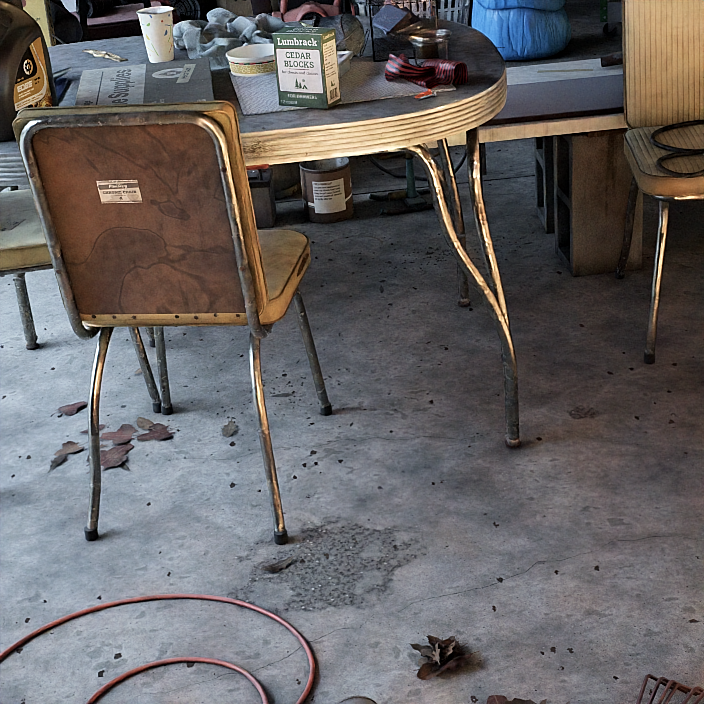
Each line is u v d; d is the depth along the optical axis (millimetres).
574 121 3453
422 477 2784
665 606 2329
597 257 3659
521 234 4004
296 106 2571
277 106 2588
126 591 2499
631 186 3463
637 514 2595
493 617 2340
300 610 2403
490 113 2615
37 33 2555
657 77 3309
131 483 2858
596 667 2198
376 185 4527
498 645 2269
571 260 3668
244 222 2371
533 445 2867
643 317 3406
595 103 3516
